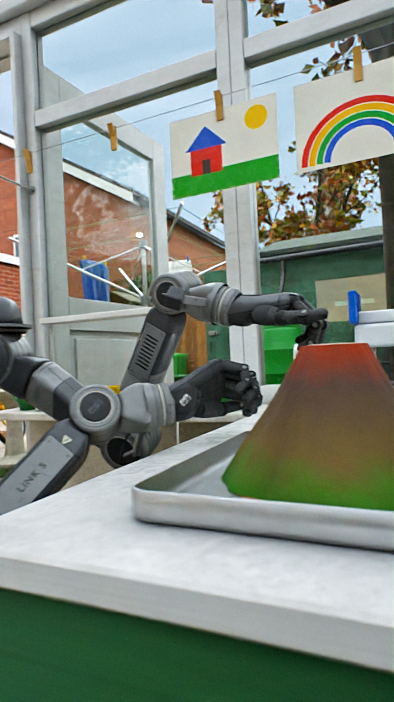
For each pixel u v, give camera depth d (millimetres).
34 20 1802
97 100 1680
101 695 292
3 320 858
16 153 1785
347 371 398
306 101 1128
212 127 1230
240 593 244
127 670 285
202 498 330
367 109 1071
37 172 1801
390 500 343
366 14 1302
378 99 1061
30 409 1587
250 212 1438
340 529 291
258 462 405
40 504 416
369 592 237
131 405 611
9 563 309
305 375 410
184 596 255
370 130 1068
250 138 1187
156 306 739
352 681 231
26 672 318
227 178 1213
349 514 289
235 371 668
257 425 451
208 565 276
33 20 1805
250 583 252
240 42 1453
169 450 639
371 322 900
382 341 881
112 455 839
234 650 256
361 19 1313
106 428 590
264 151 1172
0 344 856
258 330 1444
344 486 344
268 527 310
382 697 225
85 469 1646
